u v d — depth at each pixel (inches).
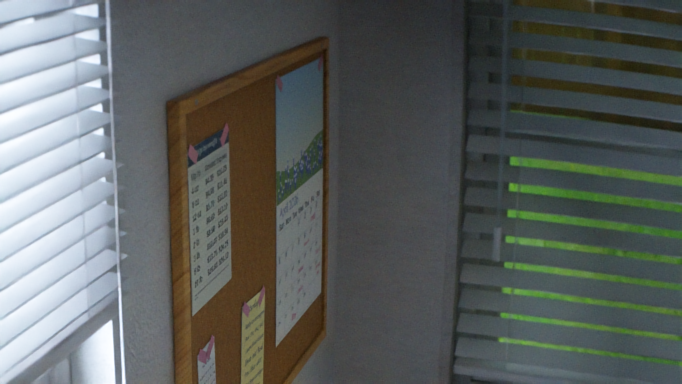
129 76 44.57
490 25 73.28
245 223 59.03
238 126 56.12
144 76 45.92
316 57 68.19
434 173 75.69
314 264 73.13
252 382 63.54
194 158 50.84
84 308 41.45
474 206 77.39
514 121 71.77
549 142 73.66
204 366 55.71
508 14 68.84
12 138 34.78
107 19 37.95
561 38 68.92
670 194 69.14
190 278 52.52
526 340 76.59
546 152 71.62
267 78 59.56
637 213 70.90
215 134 53.02
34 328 39.45
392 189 77.34
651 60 65.77
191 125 50.19
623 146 71.57
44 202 37.70
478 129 75.14
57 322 40.11
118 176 44.91
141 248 48.00
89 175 40.89
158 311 50.68
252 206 59.77
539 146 72.17
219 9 52.94
